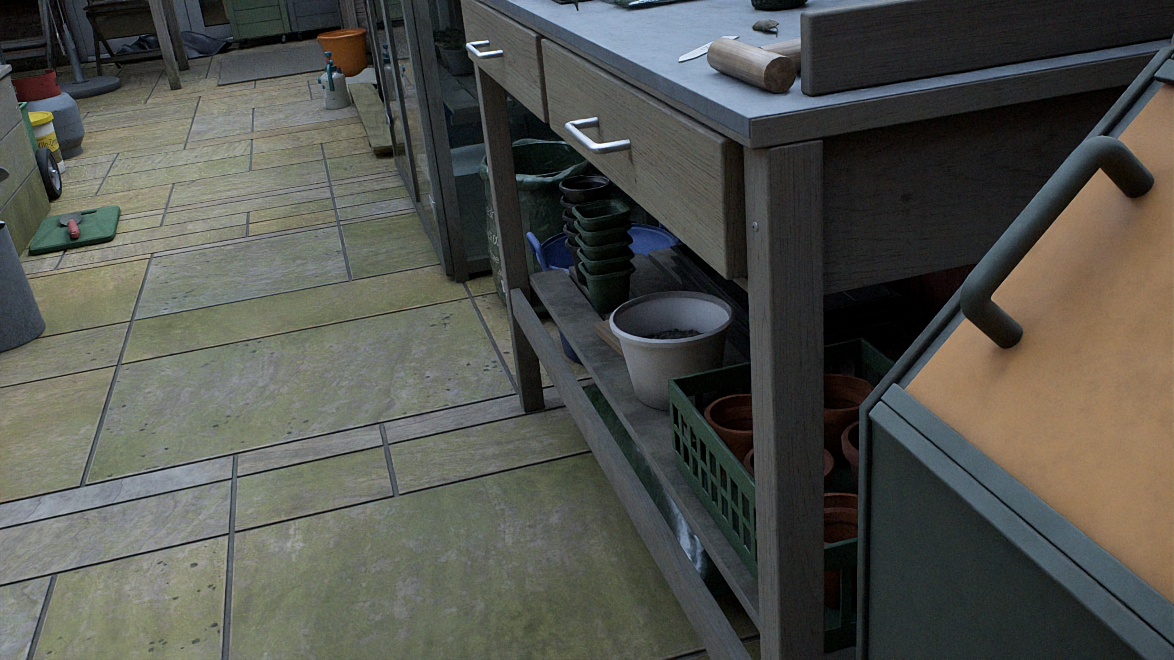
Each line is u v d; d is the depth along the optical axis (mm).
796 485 876
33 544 1944
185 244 3504
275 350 2639
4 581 1846
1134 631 380
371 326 2723
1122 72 811
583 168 2522
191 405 2402
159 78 6732
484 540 1819
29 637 1697
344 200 3797
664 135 920
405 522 1891
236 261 3296
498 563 1755
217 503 2012
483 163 2659
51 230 3716
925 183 819
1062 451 449
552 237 2461
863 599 611
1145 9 827
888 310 1627
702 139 831
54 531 1978
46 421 2401
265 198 3923
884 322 1635
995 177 834
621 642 1552
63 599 1779
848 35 769
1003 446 474
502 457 2066
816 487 883
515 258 2085
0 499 2103
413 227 3433
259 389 2447
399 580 1740
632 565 1715
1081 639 423
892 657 596
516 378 2369
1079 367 465
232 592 1754
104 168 4606
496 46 1617
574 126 1117
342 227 3506
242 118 5304
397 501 1958
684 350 1489
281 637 1636
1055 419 460
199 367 2592
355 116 5092
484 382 2370
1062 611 432
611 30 1152
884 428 529
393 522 1896
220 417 2334
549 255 2448
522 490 1949
